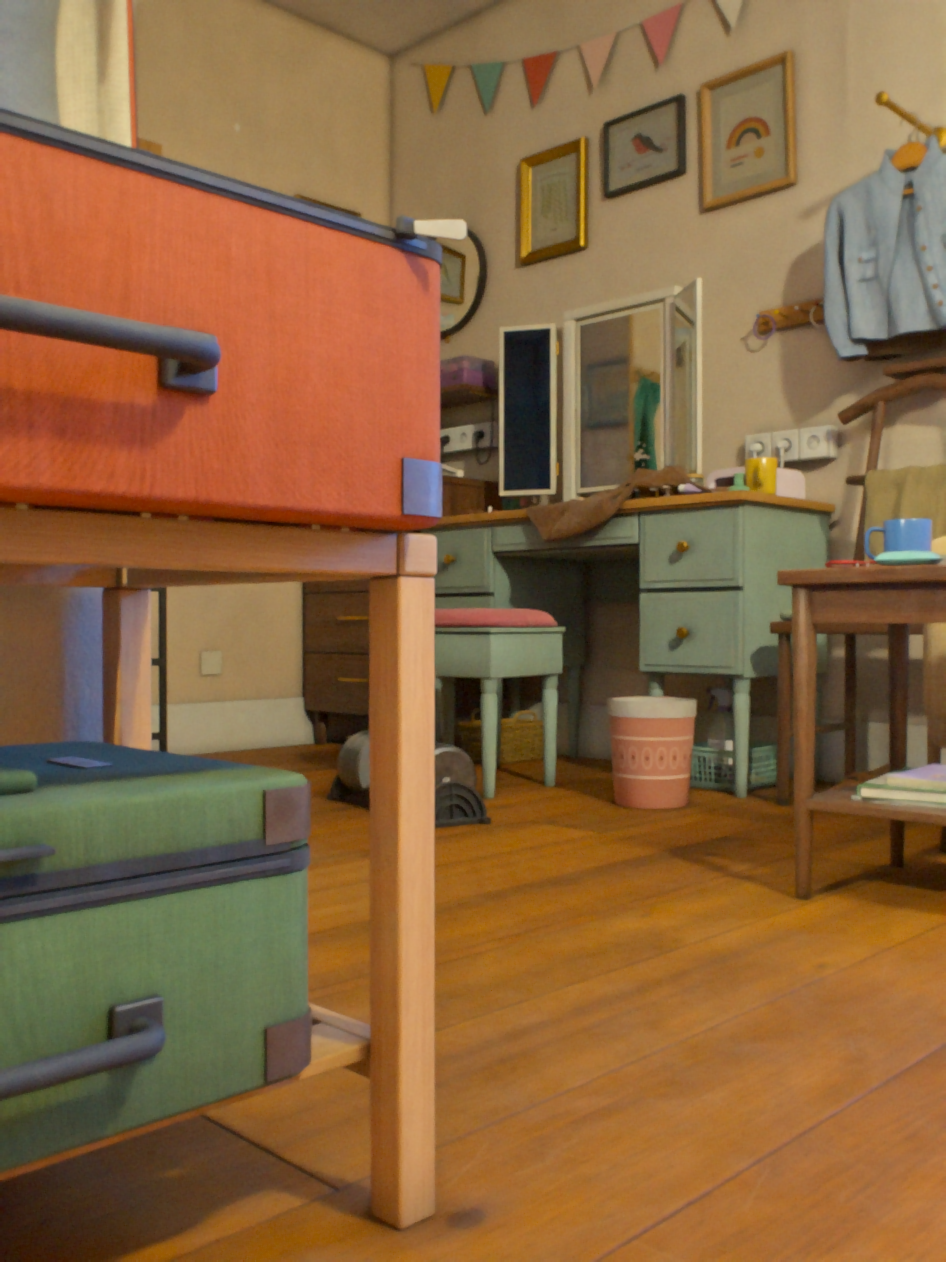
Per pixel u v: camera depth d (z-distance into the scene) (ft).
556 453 12.843
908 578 5.561
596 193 12.424
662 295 11.498
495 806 9.154
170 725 12.531
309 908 5.874
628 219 12.129
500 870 6.786
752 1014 4.270
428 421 2.557
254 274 2.232
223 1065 2.449
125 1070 2.288
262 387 2.247
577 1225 2.762
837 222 9.820
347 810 8.953
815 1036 4.035
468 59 13.764
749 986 4.602
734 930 5.447
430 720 2.788
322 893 6.202
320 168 13.971
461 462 13.883
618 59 12.202
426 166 14.284
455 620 9.716
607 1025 4.160
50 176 1.940
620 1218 2.794
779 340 10.906
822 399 10.603
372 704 2.787
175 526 2.300
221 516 2.351
